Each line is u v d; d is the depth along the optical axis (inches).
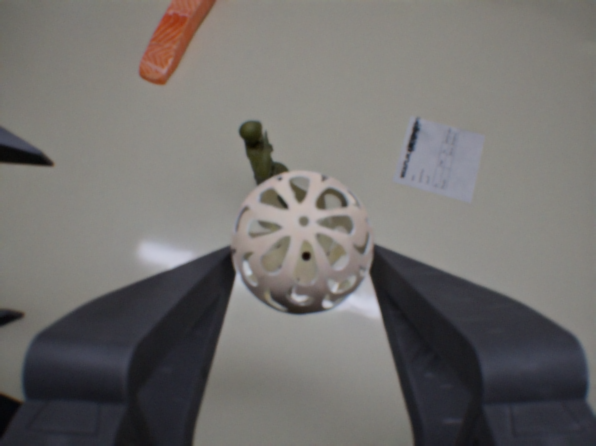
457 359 3.09
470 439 2.91
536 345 2.80
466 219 17.09
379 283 5.22
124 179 19.00
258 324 16.56
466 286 3.90
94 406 2.75
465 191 17.42
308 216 4.16
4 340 17.22
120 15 22.08
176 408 4.01
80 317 3.21
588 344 15.22
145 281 4.08
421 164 17.94
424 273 4.33
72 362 2.76
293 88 19.65
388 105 18.95
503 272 16.33
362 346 15.98
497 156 17.79
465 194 17.39
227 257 5.20
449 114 18.57
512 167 17.58
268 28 20.85
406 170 17.92
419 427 3.97
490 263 16.48
